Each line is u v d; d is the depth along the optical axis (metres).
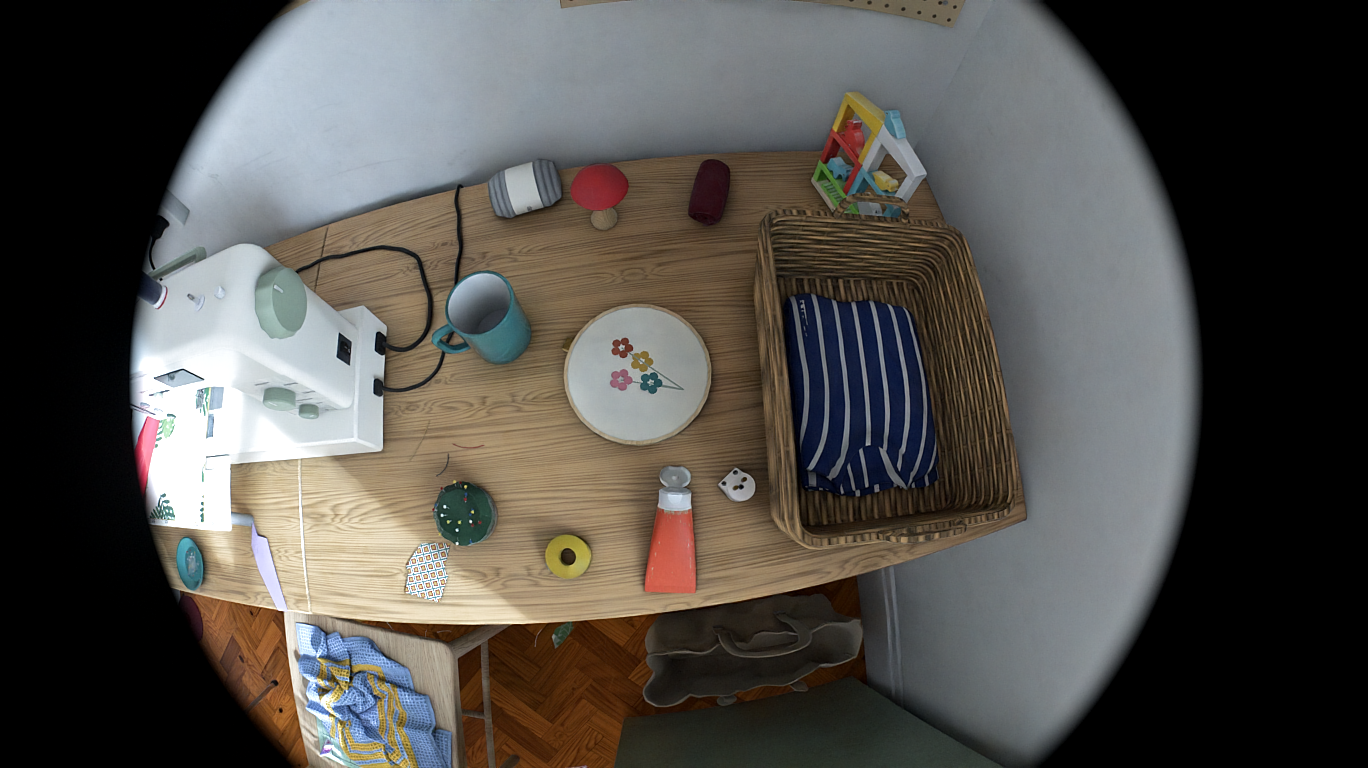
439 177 0.687
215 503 0.456
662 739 0.939
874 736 0.739
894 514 0.543
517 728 1.088
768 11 0.480
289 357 0.382
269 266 0.349
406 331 0.608
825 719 0.894
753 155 0.697
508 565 0.529
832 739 0.781
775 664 1.067
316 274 0.636
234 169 0.500
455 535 0.494
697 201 0.617
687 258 0.642
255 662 1.063
